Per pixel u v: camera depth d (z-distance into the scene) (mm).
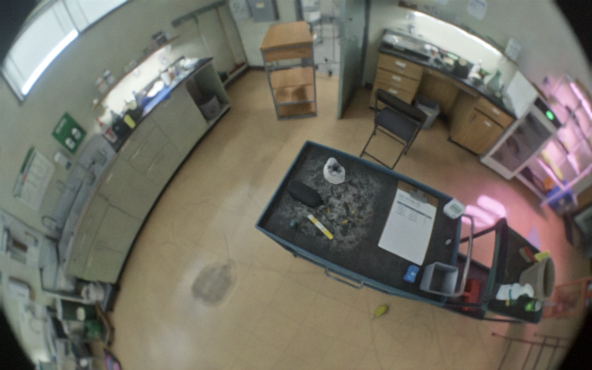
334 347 1033
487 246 1129
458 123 1507
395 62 1349
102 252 1104
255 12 1785
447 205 625
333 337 1077
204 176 1921
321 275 1332
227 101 2299
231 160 1973
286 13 1771
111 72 991
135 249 1577
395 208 693
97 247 1041
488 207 1307
